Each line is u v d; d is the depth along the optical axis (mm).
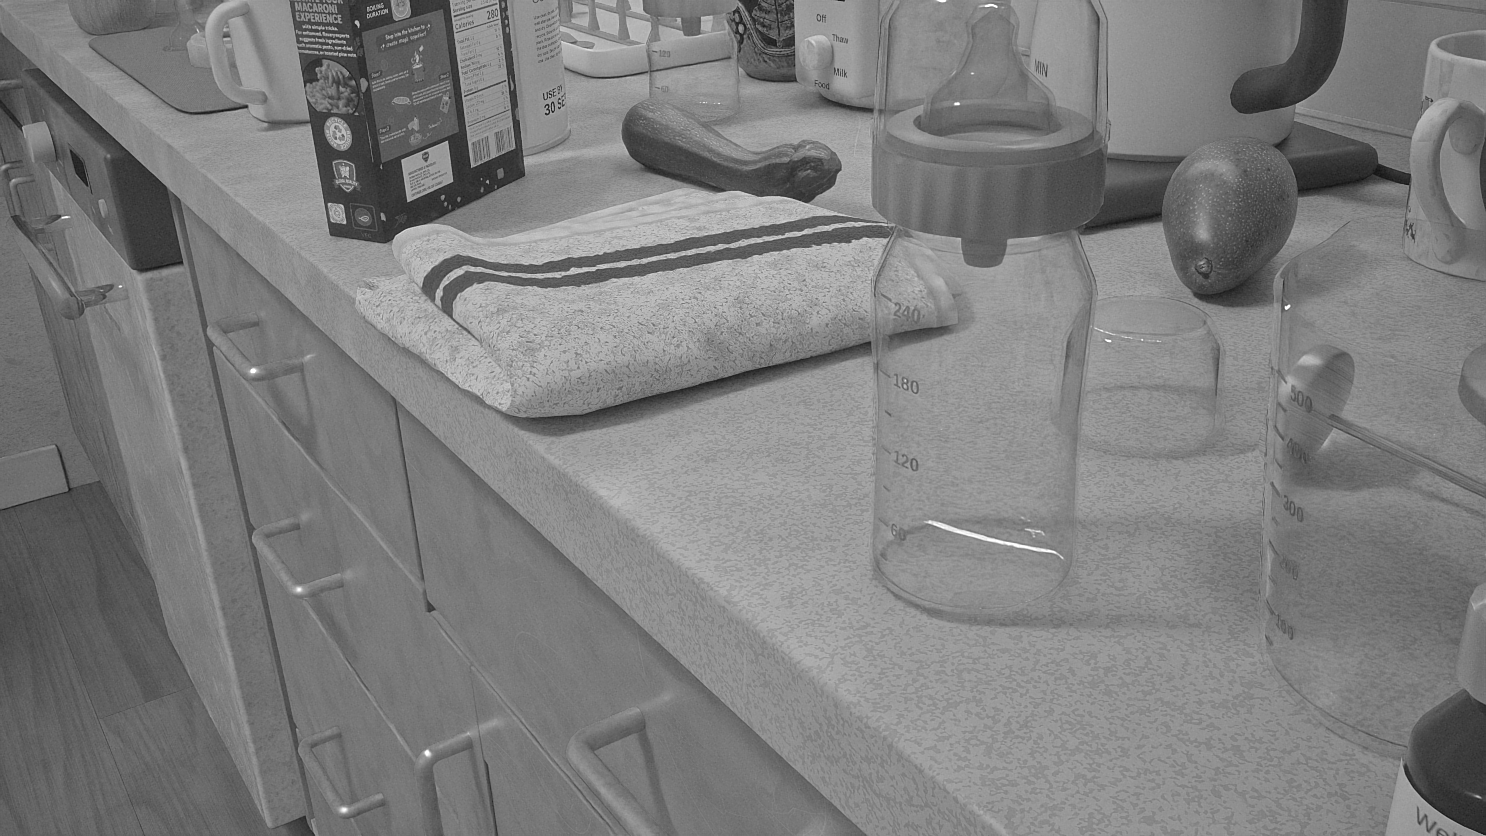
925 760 348
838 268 590
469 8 754
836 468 487
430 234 609
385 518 812
